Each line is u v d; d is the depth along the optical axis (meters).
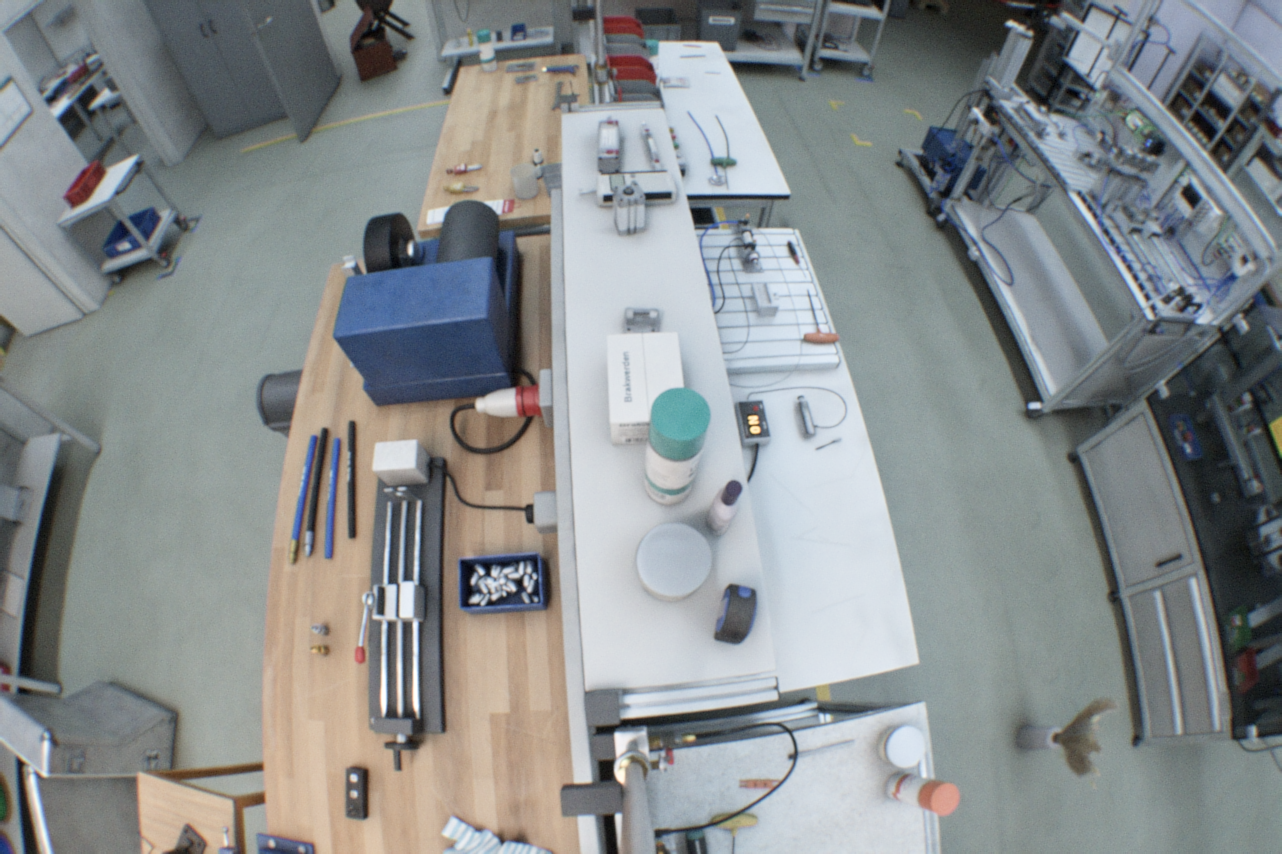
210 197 3.138
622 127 1.113
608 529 0.716
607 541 0.708
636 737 0.744
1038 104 3.851
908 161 3.003
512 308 1.330
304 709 0.958
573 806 0.375
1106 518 1.908
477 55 3.808
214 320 2.581
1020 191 3.100
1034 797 1.509
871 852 0.865
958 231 2.844
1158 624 1.530
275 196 3.055
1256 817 1.140
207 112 3.261
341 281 1.472
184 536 2.020
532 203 1.665
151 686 1.698
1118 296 2.688
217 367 2.432
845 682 1.794
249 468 2.176
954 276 2.670
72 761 1.030
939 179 2.681
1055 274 2.460
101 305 2.723
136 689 1.682
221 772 1.095
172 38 2.550
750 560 0.695
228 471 2.168
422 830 0.861
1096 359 1.772
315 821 0.848
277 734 0.927
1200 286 1.542
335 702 0.970
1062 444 2.208
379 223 1.150
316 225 2.881
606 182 0.974
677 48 2.101
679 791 0.949
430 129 3.283
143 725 1.443
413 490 1.157
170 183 3.314
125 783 1.330
